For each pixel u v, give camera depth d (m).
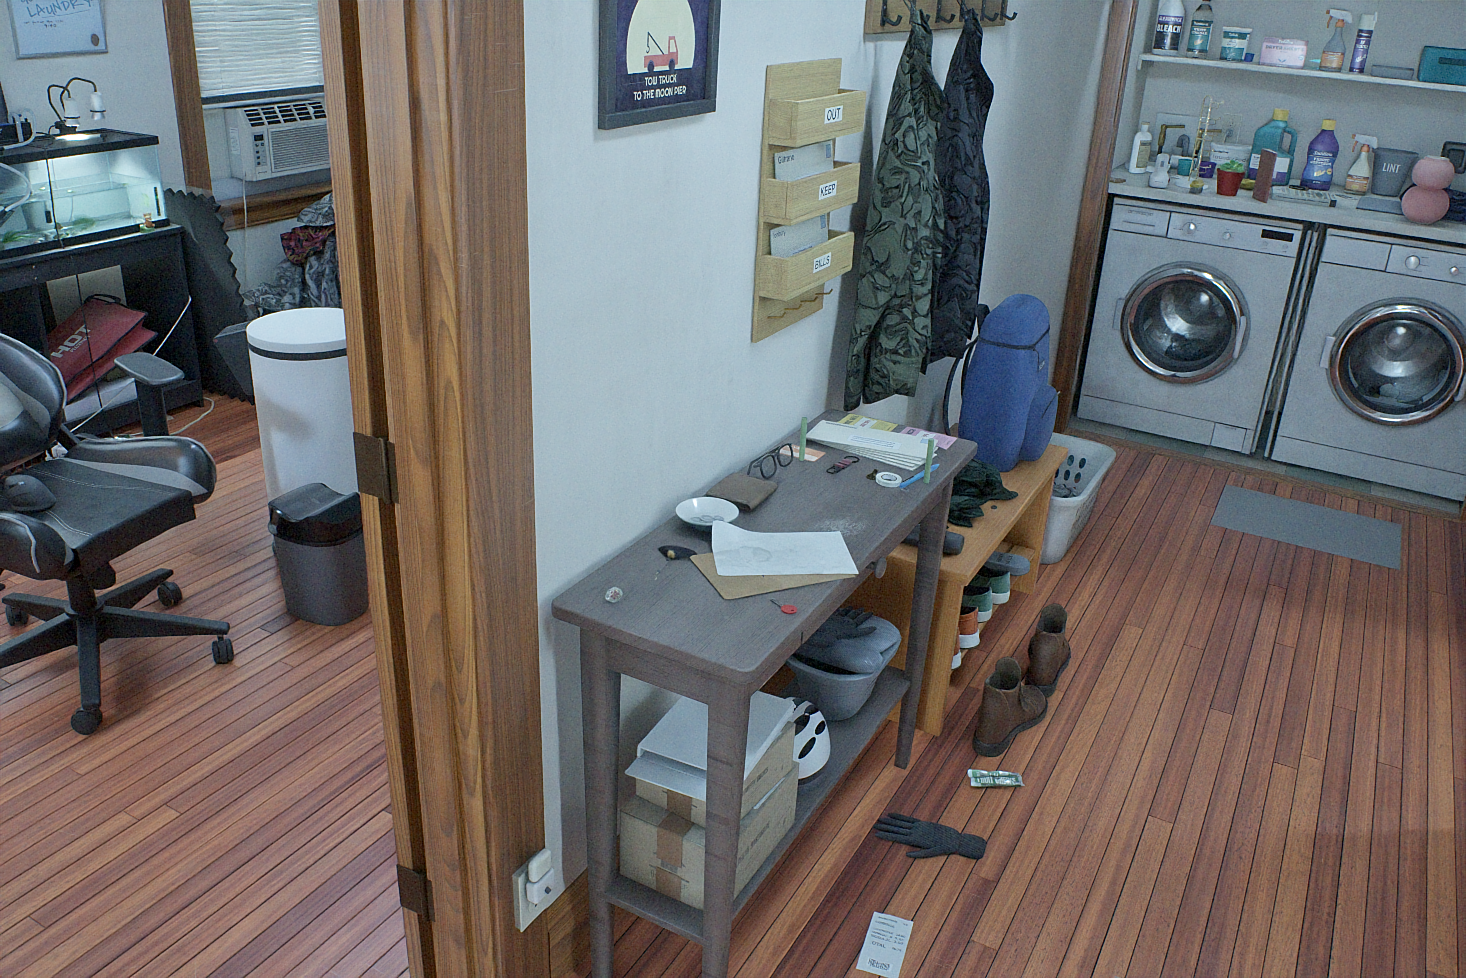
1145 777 2.679
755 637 1.657
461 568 1.575
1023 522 3.380
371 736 2.692
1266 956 2.189
